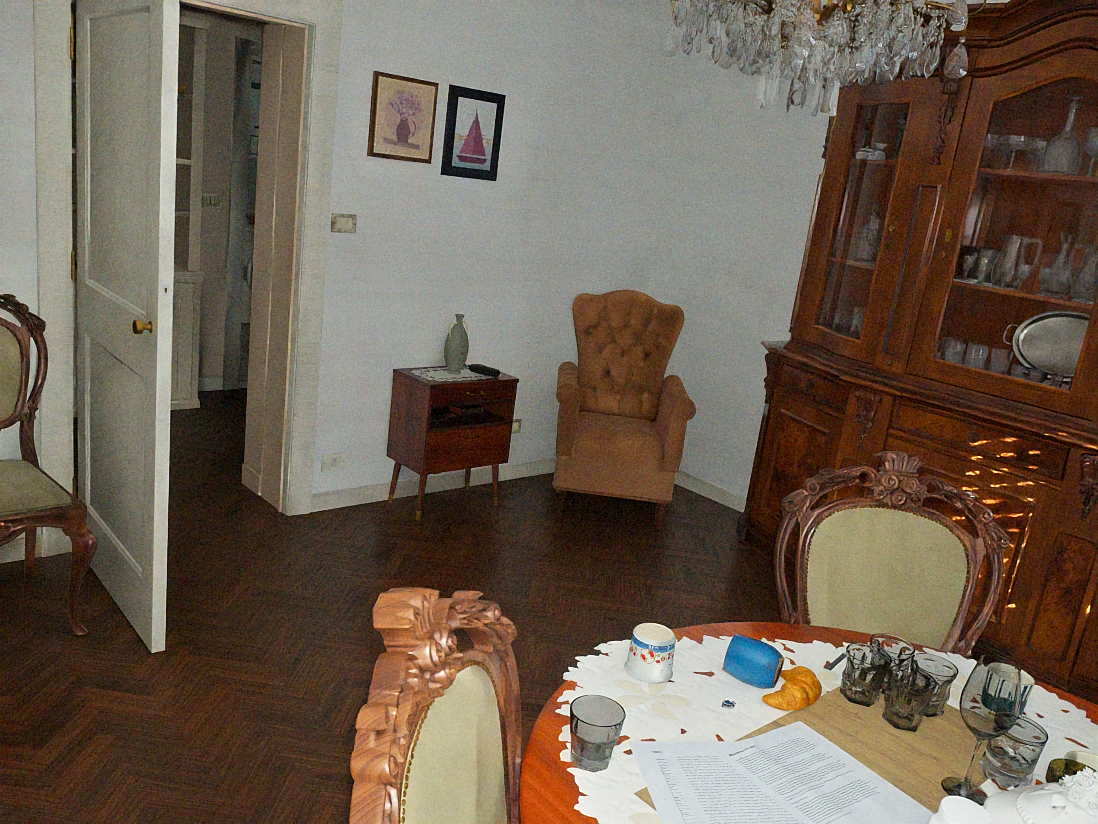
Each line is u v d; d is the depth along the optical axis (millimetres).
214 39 5414
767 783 1414
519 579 3831
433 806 1160
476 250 4473
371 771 1034
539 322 4875
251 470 4387
